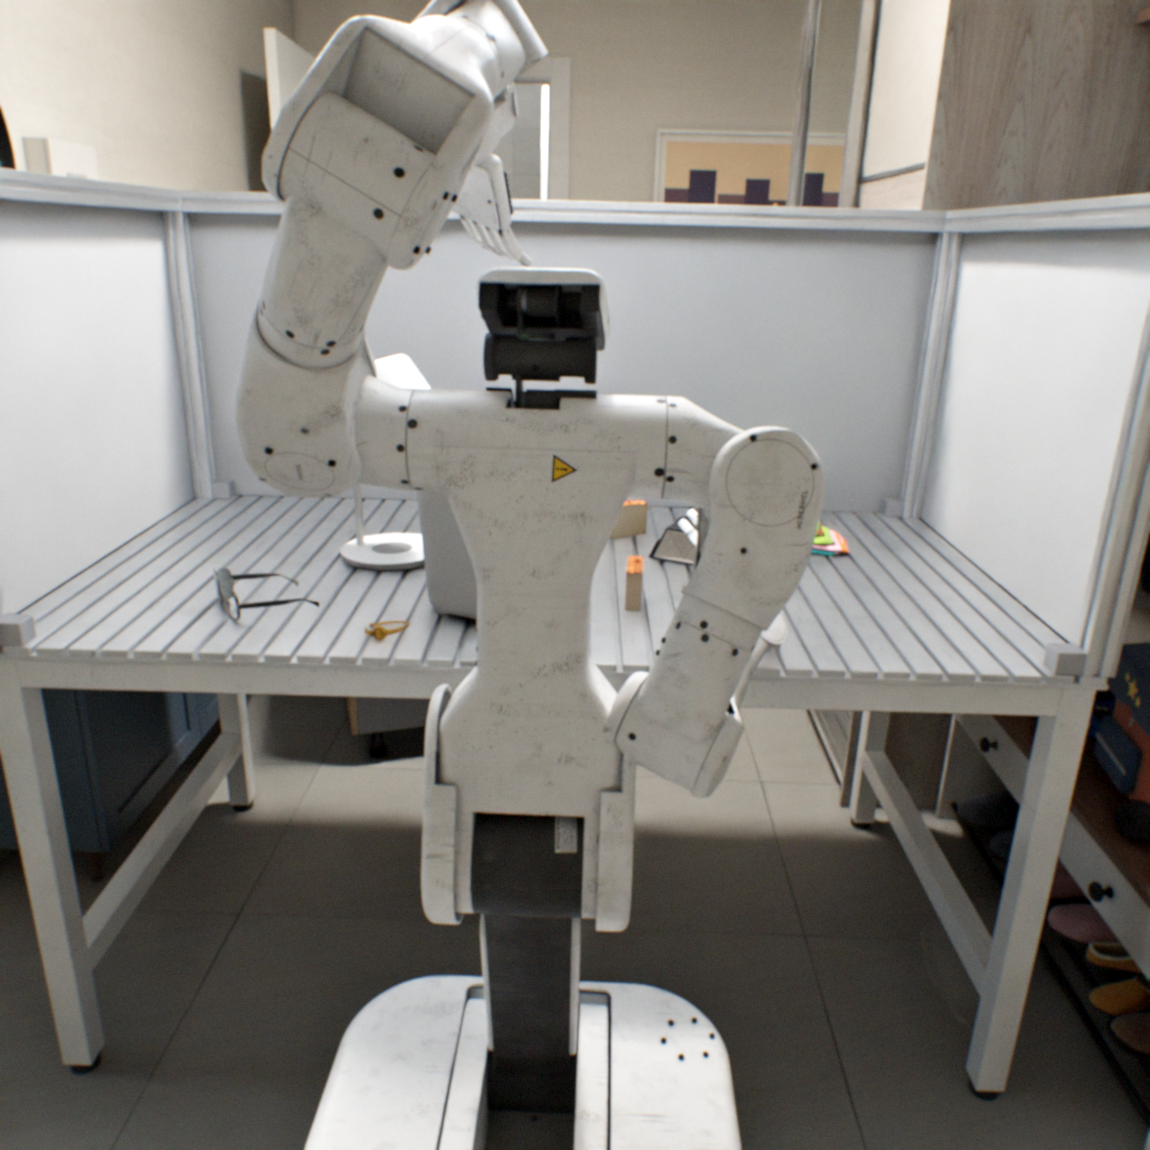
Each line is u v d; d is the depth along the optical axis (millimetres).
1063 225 1432
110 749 2025
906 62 2313
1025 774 1935
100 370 1694
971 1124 1573
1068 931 1909
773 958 1926
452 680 1365
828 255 1970
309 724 2798
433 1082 1175
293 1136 1519
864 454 2108
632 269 1983
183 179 3160
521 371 916
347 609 1512
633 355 2042
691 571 1735
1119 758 1737
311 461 869
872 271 1979
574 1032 1163
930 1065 1684
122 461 1784
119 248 1750
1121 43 1865
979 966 1611
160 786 2251
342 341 776
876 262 1973
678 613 926
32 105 2320
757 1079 1646
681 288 1995
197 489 2110
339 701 2940
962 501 1884
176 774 2522
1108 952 1873
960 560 1834
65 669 1366
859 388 2060
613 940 1965
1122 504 1258
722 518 873
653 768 955
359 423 892
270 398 802
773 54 4190
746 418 2084
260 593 1570
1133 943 1536
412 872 2158
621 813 961
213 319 2027
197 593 1562
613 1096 1162
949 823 2397
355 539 1811
